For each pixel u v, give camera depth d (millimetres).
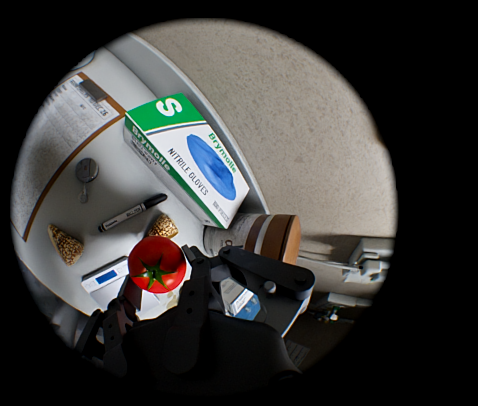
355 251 130
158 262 82
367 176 64
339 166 100
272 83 84
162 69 114
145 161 175
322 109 68
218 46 63
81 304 101
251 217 202
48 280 66
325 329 558
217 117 169
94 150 129
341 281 232
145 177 188
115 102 129
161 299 204
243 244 175
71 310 134
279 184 212
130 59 93
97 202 141
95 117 113
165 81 137
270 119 131
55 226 93
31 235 55
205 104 154
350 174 90
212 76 115
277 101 102
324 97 54
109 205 153
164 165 150
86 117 102
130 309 58
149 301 171
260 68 74
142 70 121
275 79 77
